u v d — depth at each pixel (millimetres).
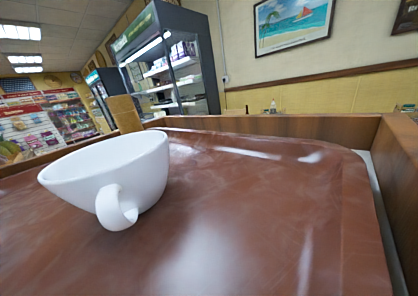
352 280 55
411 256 73
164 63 1924
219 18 1624
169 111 2803
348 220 75
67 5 2185
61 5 2162
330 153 139
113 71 3154
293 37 1298
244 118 268
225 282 74
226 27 1632
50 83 5300
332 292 55
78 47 3696
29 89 5007
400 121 138
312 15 1167
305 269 70
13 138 1975
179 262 87
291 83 1468
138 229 114
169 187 158
